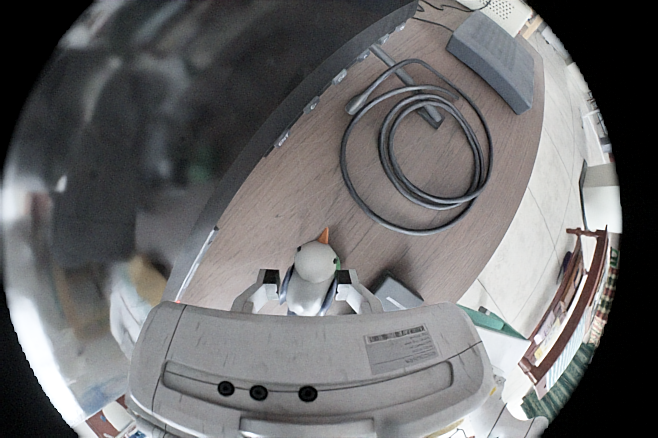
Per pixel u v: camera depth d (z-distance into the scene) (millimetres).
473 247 148
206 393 55
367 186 167
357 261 173
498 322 422
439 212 154
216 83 58
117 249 64
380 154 158
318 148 173
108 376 85
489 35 77
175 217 95
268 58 66
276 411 53
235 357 72
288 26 55
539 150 466
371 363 71
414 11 87
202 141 77
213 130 77
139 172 56
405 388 59
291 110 116
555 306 355
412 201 159
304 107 125
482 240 145
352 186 165
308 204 178
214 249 202
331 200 174
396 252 165
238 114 82
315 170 175
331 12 58
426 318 89
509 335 297
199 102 59
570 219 399
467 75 129
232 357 72
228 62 53
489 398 194
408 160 157
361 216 169
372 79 156
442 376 59
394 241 165
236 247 196
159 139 55
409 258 163
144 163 56
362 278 173
